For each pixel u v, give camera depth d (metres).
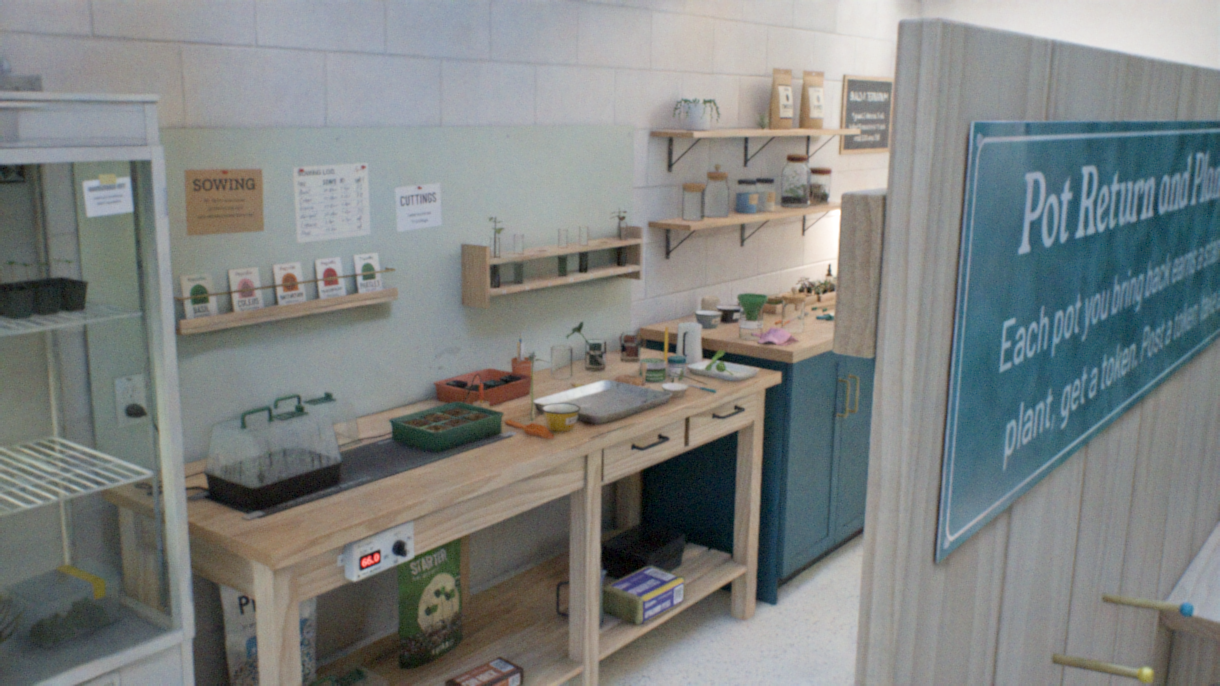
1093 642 0.822
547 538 3.870
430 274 3.242
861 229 0.477
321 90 2.868
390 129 3.049
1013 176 0.532
